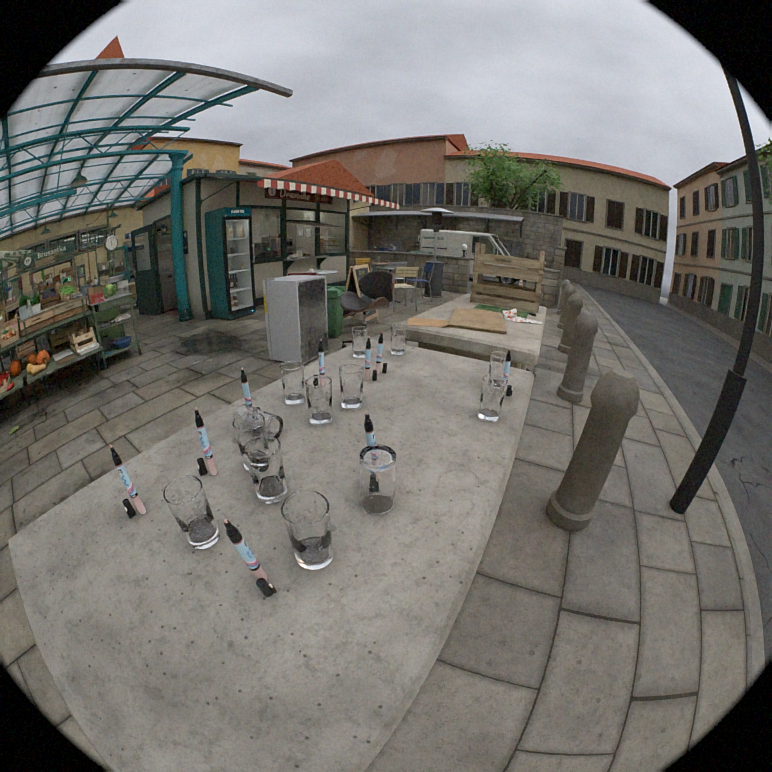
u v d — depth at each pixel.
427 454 0.634
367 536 0.447
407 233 15.152
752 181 0.499
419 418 0.760
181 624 0.277
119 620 0.248
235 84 2.459
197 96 2.610
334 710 0.216
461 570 0.391
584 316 2.350
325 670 0.261
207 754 0.129
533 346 1.333
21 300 1.903
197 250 4.603
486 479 0.564
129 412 2.218
